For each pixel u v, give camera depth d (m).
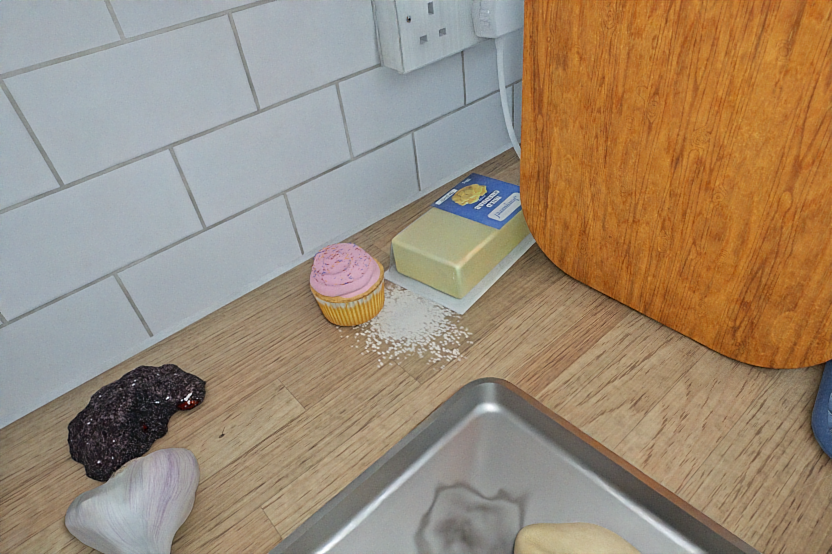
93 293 0.418
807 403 0.354
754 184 0.315
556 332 0.426
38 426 0.409
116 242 0.413
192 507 0.345
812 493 0.310
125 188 0.400
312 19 0.439
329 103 0.481
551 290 0.463
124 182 0.398
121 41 0.360
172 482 0.309
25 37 0.327
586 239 0.434
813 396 0.358
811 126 0.280
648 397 0.371
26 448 0.394
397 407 0.387
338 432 0.376
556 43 0.369
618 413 0.364
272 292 0.501
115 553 0.301
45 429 0.406
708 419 0.353
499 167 0.633
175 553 0.323
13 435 0.405
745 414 0.353
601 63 0.351
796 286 0.326
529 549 0.269
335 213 0.538
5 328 0.388
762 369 0.379
